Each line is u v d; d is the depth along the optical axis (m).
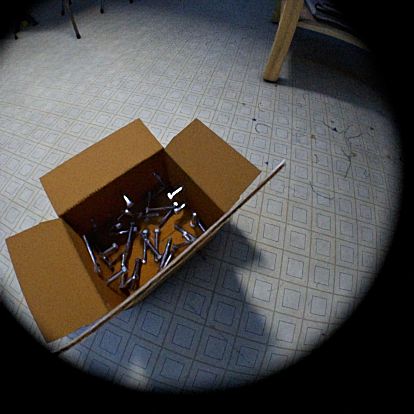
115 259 0.470
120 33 1.153
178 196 0.560
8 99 0.843
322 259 0.460
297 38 1.109
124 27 1.203
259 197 0.557
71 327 0.241
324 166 0.609
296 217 0.522
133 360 0.360
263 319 0.398
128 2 1.511
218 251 0.482
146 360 0.361
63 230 0.350
